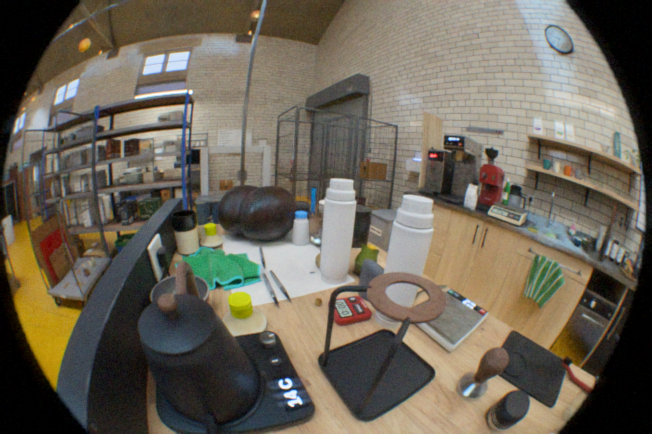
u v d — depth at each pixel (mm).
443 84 2041
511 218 1134
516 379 151
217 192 2305
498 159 1616
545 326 715
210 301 384
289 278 512
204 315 166
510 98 1300
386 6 2408
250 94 4732
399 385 220
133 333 179
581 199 748
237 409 141
